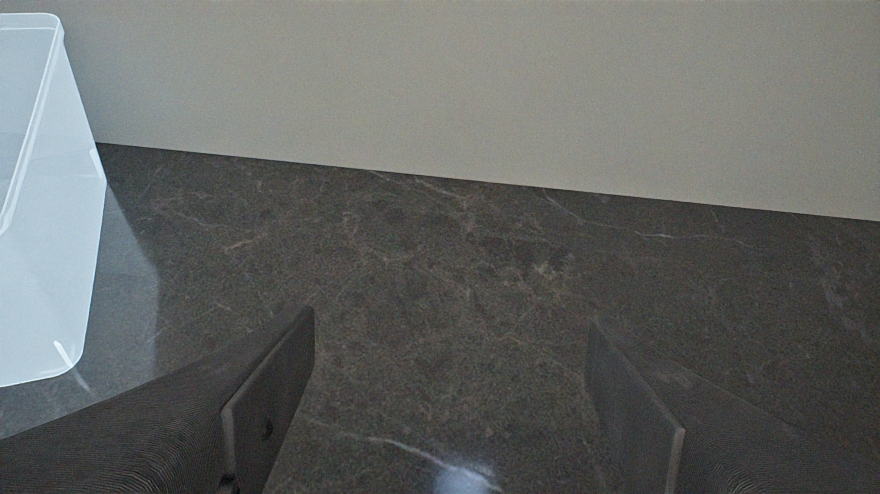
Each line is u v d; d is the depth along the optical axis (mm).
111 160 846
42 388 608
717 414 74
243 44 748
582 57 739
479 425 623
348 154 862
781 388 687
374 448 597
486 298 738
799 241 859
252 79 783
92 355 638
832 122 787
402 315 709
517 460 602
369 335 686
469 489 578
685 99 773
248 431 79
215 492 71
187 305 692
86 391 610
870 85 747
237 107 815
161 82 792
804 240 861
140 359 640
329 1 704
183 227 773
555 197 876
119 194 802
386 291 731
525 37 724
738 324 746
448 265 769
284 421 97
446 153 853
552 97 780
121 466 57
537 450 611
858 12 683
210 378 78
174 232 765
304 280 732
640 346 99
